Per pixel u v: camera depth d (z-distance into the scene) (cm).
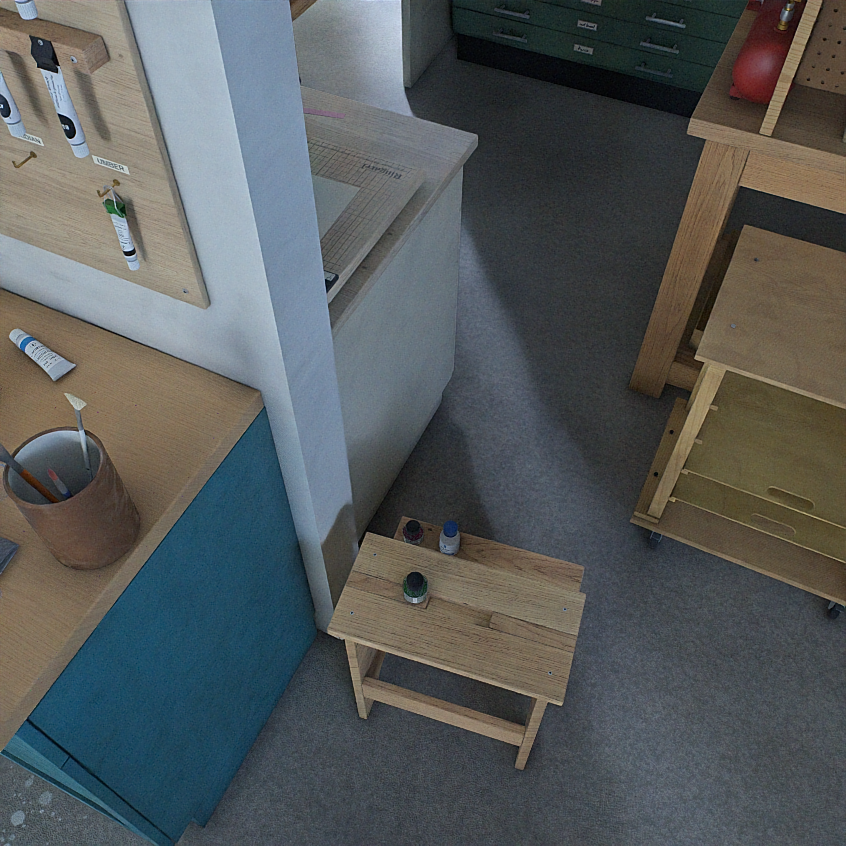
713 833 162.0
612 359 237.3
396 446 198.9
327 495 145.3
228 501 121.7
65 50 79.0
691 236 185.6
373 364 164.0
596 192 283.8
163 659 120.3
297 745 171.9
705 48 286.0
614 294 253.5
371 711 176.2
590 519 205.1
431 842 160.9
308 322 113.6
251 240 94.7
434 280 180.9
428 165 161.2
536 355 238.1
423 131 168.1
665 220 274.9
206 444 113.0
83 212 103.3
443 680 180.3
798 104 167.4
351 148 158.8
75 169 97.5
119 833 161.6
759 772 169.0
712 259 239.6
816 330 151.4
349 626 137.2
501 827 162.6
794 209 278.6
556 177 288.8
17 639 96.0
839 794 166.5
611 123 308.8
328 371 126.1
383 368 170.4
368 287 142.3
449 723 160.1
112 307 120.5
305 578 165.5
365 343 156.0
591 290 254.5
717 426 180.1
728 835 161.8
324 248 141.3
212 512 118.2
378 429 181.5
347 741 172.4
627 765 169.7
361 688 160.2
